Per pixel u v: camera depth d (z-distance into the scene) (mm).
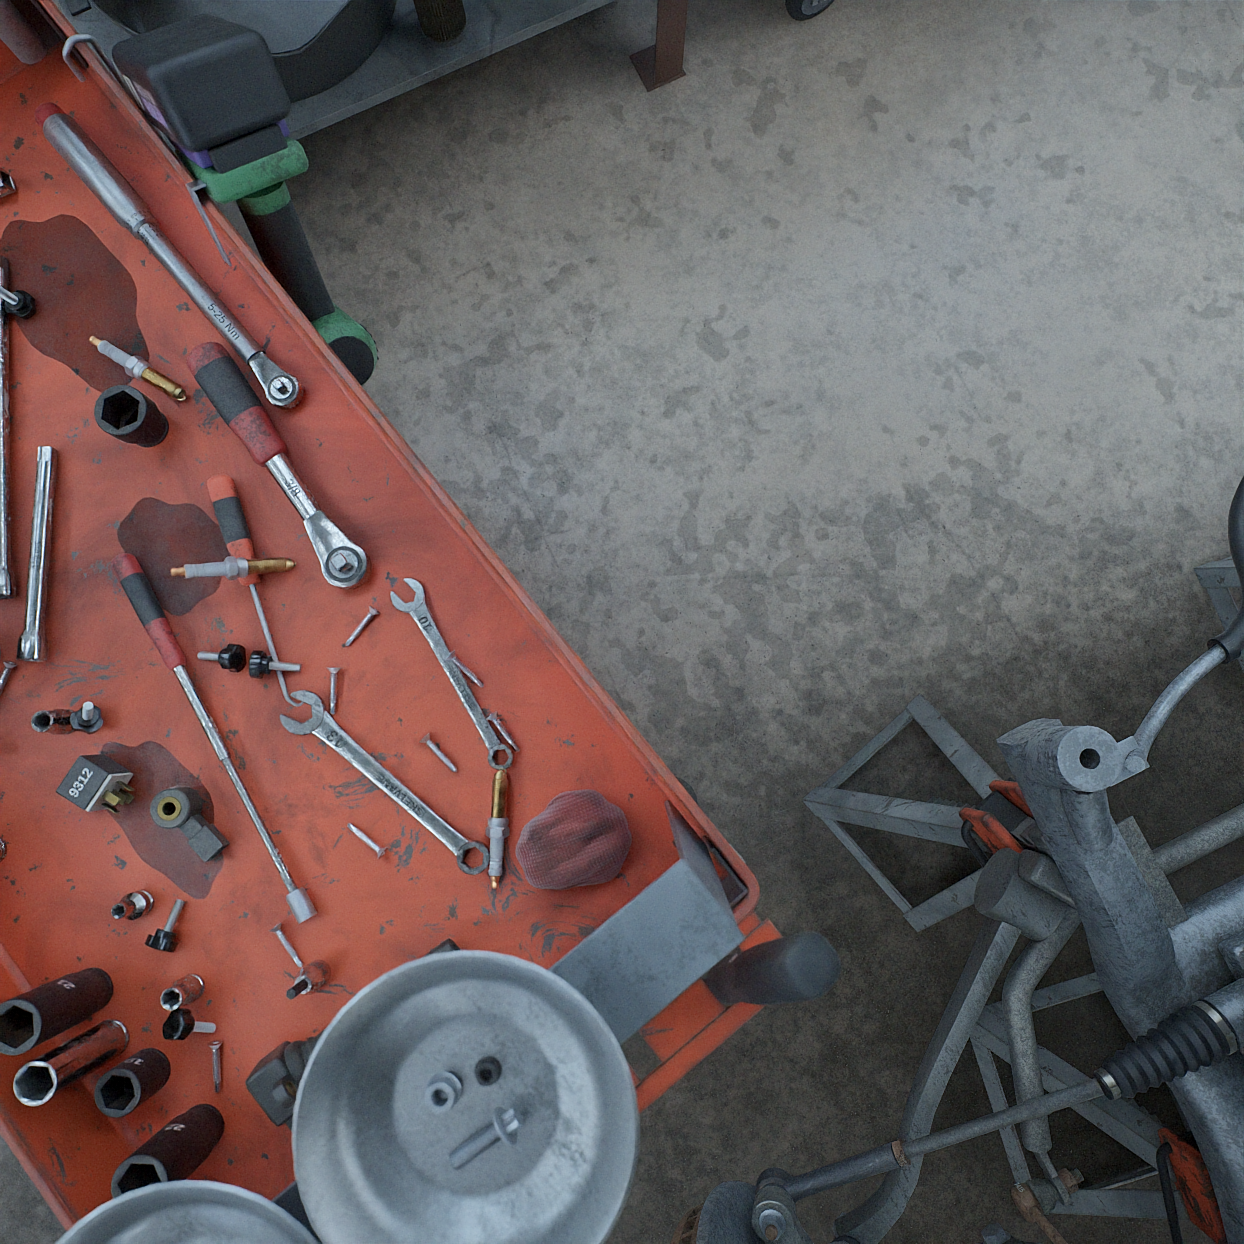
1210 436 1423
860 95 1493
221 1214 424
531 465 1413
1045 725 834
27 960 607
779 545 1398
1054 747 760
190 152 583
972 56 1502
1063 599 1389
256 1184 590
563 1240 411
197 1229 427
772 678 1373
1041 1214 885
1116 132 1486
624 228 1462
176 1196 411
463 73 1495
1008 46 1505
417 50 1260
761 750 1359
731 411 1425
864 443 1419
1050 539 1401
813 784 1353
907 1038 1309
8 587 626
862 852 1305
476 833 619
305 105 1249
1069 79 1498
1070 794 784
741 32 1506
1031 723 864
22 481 648
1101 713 1368
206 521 644
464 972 428
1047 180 1475
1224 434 1423
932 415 1425
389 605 638
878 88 1495
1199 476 1414
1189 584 1393
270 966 607
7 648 633
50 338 661
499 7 1268
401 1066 438
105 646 634
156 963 607
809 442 1419
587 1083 431
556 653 633
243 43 548
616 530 1400
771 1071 1302
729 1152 1289
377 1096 433
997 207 1469
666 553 1396
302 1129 408
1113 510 1407
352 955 608
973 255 1459
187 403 656
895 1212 978
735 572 1393
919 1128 967
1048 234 1464
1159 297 1451
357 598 638
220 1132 589
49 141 661
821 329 1442
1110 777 751
